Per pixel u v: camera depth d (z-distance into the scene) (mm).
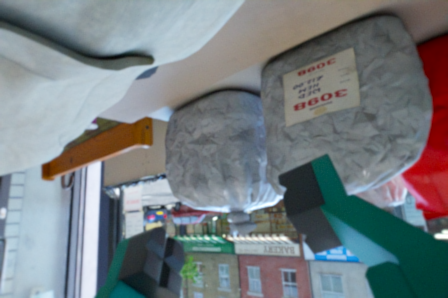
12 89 186
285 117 497
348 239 67
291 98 496
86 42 131
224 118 640
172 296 90
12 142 325
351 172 434
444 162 482
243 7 371
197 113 693
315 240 75
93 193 2898
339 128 440
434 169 496
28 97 211
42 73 146
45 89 212
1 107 233
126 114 710
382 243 52
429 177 506
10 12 115
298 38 444
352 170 432
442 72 485
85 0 115
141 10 127
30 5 112
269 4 368
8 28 114
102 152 1009
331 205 65
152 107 677
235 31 418
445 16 462
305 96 481
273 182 528
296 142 481
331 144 446
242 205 652
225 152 633
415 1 424
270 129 525
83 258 2703
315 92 469
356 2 373
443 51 487
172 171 706
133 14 126
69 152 1209
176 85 574
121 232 2063
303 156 474
